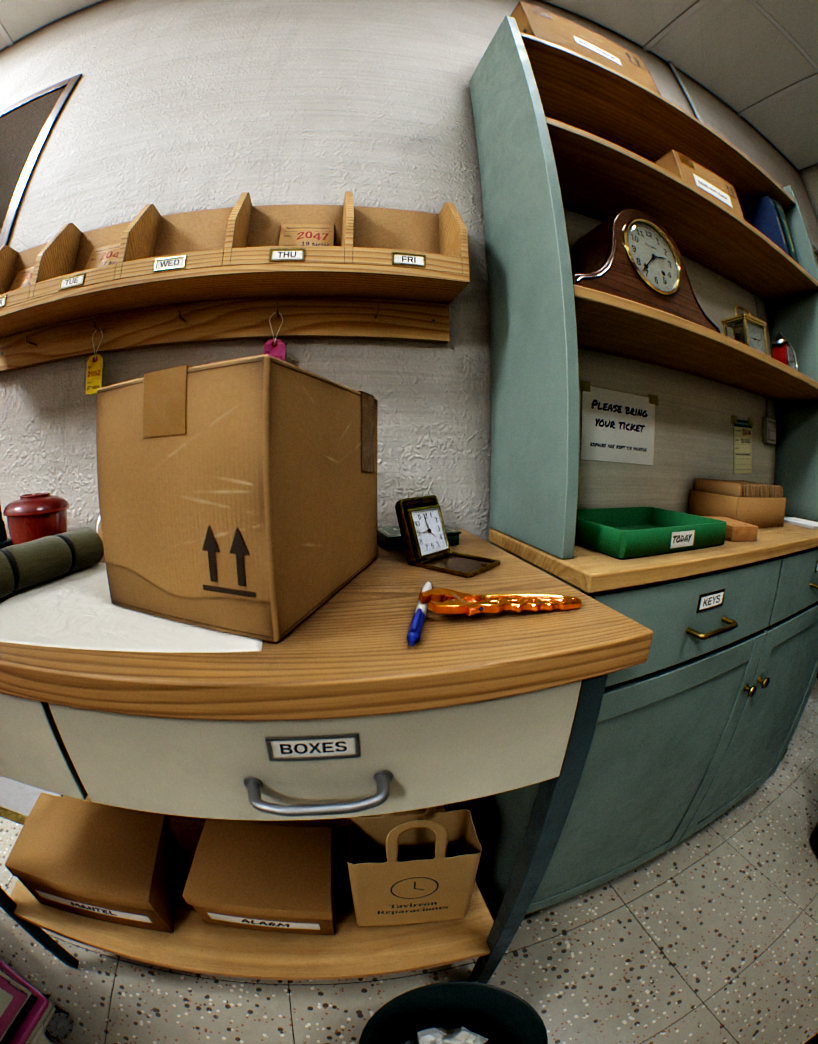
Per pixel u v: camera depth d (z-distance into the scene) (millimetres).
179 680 217
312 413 322
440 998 318
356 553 443
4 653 198
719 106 745
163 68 457
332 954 386
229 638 281
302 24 496
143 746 235
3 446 550
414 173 632
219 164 557
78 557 396
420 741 274
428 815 520
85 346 550
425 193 643
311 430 322
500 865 613
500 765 293
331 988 429
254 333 612
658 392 778
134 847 440
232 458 265
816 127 495
